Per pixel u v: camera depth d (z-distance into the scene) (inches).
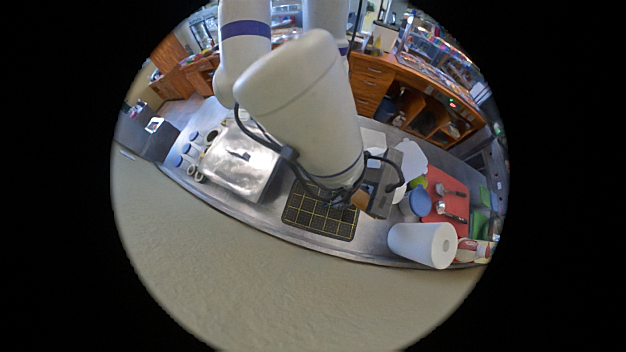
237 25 3.78
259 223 13.57
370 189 16.25
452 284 5.32
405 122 55.11
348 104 3.57
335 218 15.93
